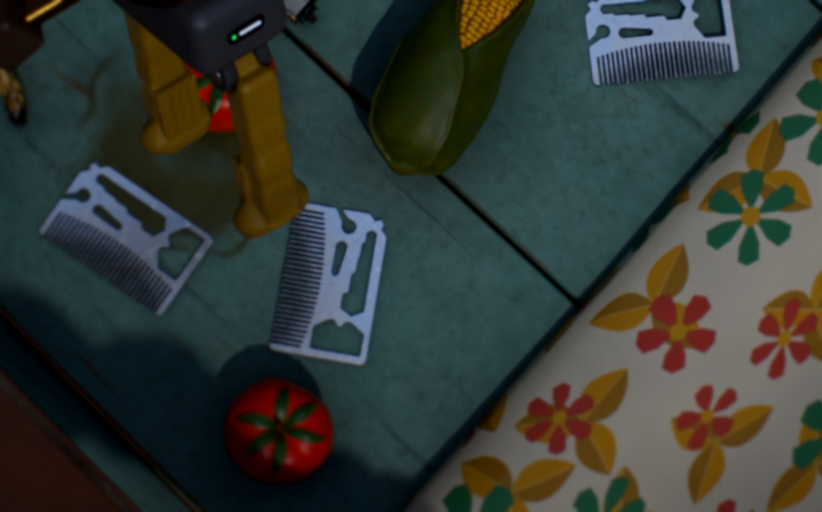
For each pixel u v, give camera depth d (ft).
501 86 3.834
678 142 3.826
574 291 3.723
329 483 3.580
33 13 2.703
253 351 3.644
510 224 3.753
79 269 3.665
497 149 3.796
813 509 3.615
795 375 3.684
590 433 3.554
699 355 3.632
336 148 3.773
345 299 3.687
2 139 3.728
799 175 3.736
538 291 3.718
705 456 3.615
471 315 3.695
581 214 3.769
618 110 3.837
